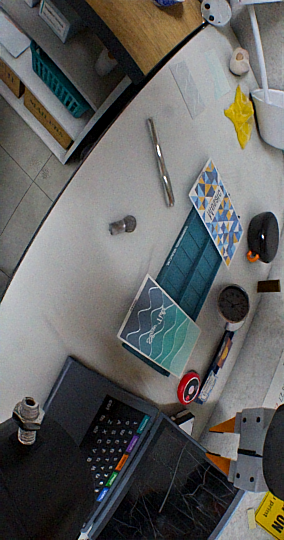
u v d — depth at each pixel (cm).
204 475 34.3
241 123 47.3
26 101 77.2
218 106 44.0
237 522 37.7
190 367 49.3
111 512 37.2
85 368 32.6
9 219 95.7
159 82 34.6
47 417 9.7
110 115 111.1
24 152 94.5
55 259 29.5
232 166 49.0
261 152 56.7
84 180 30.2
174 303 41.2
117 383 38.3
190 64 37.9
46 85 65.8
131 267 36.8
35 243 27.6
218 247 46.6
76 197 30.0
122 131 32.3
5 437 7.1
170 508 33.8
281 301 59.5
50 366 30.8
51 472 7.1
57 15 37.3
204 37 39.0
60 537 5.7
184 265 43.1
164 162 36.1
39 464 7.0
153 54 32.9
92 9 25.0
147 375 42.1
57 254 29.6
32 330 28.7
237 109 47.0
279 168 64.9
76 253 31.2
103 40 29.9
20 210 98.3
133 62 31.4
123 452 39.1
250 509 37.4
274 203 64.4
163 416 42.2
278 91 50.2
